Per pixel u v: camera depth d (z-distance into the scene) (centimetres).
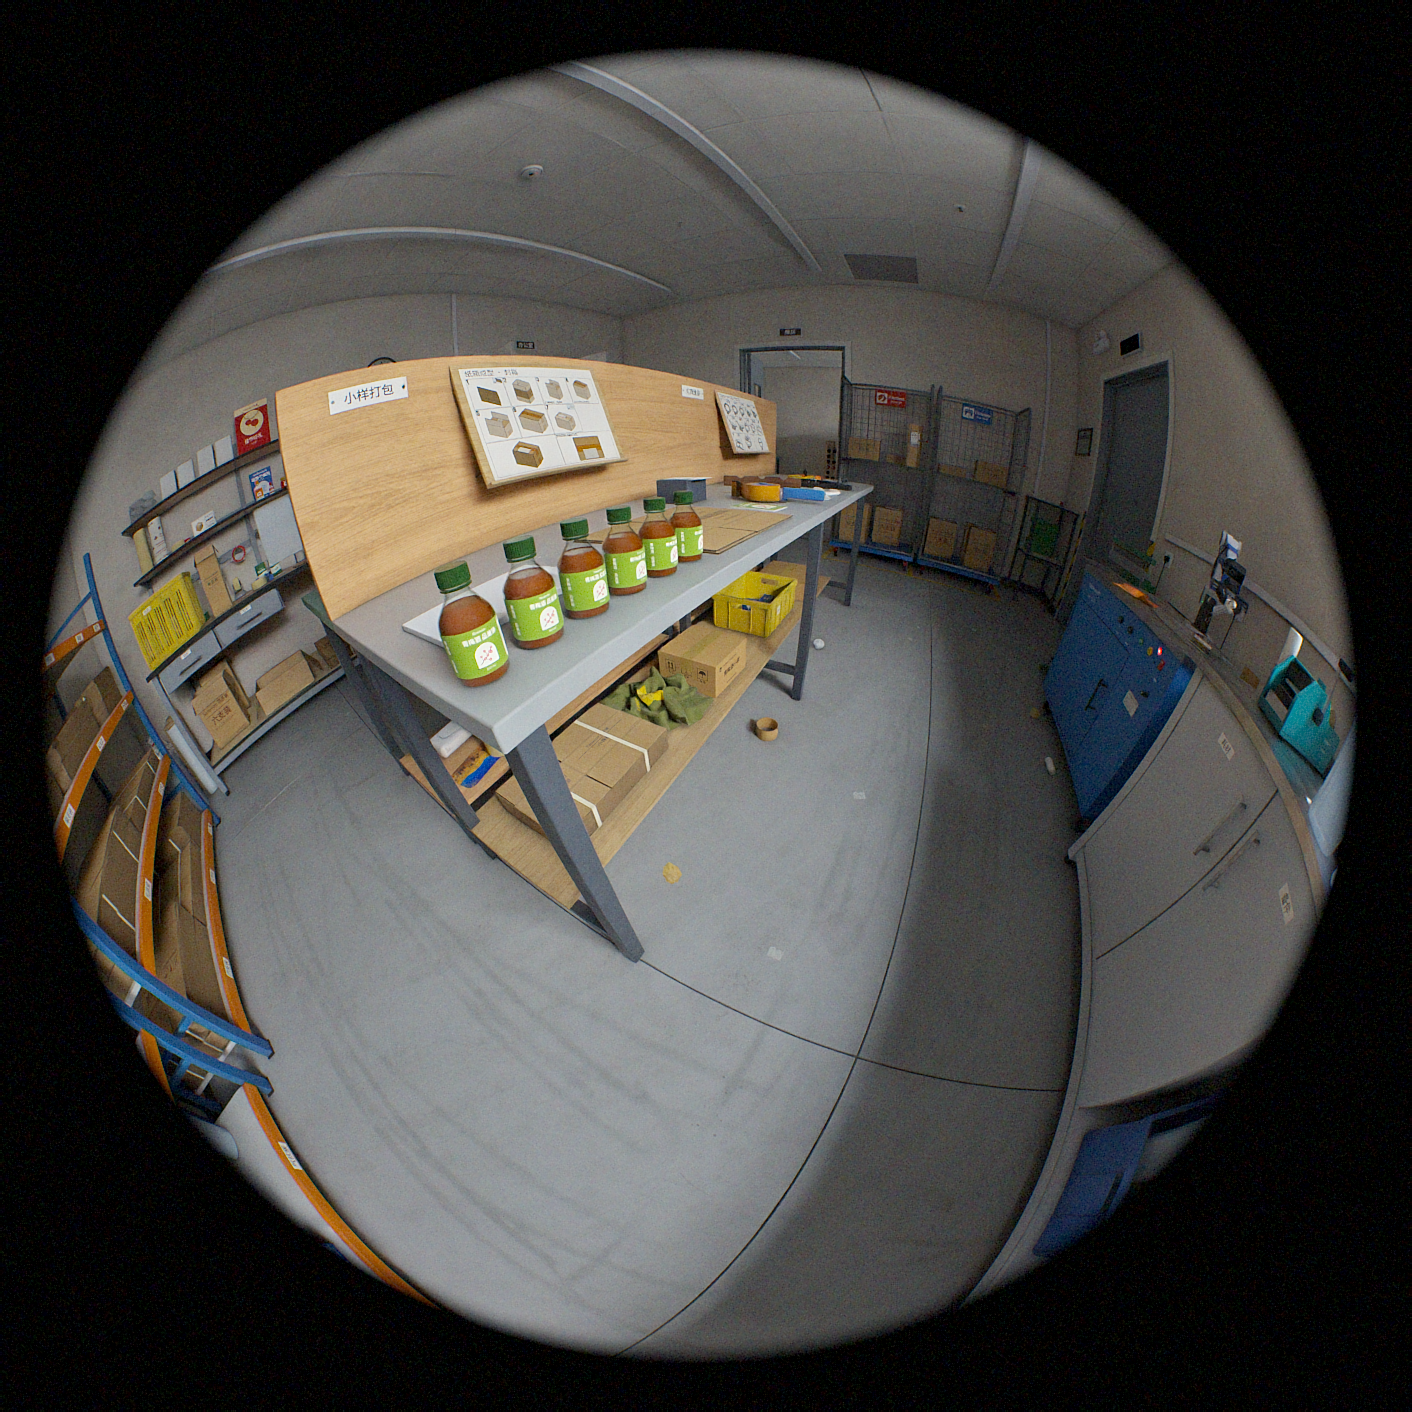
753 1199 32.4
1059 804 102.6
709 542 61.9
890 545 320.2
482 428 60.2
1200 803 32.4
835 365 519.9
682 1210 30.7
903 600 249.3
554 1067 56.7
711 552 58.3
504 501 78.0
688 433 129.9
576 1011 68.2
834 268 173.2
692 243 151.2
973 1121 36.3
